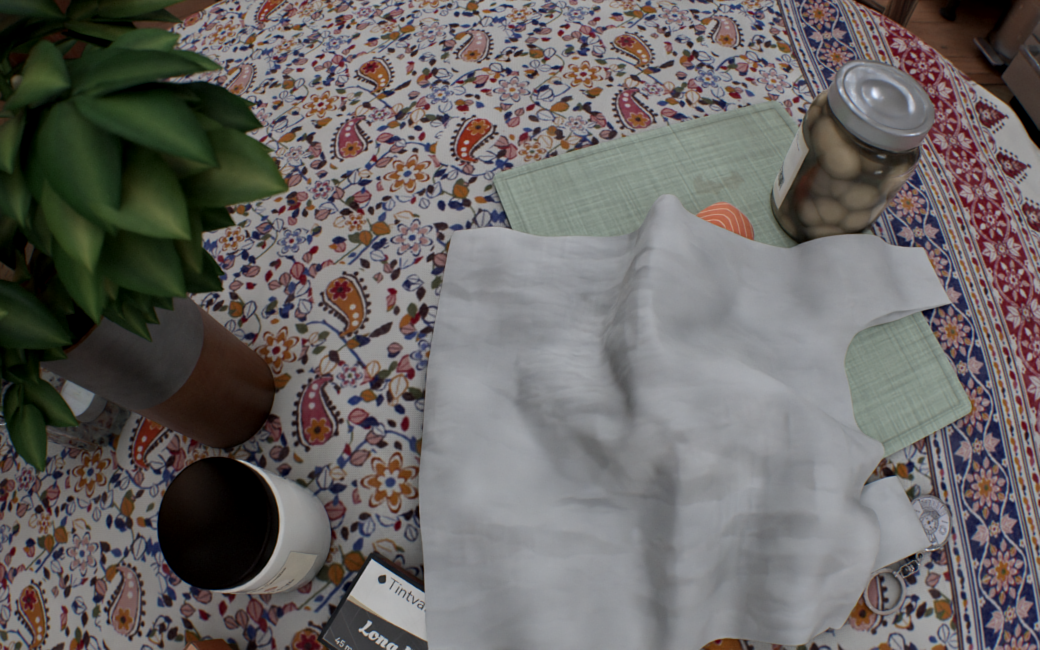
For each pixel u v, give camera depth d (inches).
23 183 4.77
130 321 8.28
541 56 20.52
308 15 23.12
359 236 17.77
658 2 21.51
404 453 14.85
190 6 75.37
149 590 13.67
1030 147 17.38
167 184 4.74
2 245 7.42
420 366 15.82
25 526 14.59
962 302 15.18
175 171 5.22
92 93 4.25
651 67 19.89
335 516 14.29
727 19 20.52
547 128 18.97
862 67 12.45
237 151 5.59
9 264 7.77
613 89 19.53
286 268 17.54
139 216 4.61
